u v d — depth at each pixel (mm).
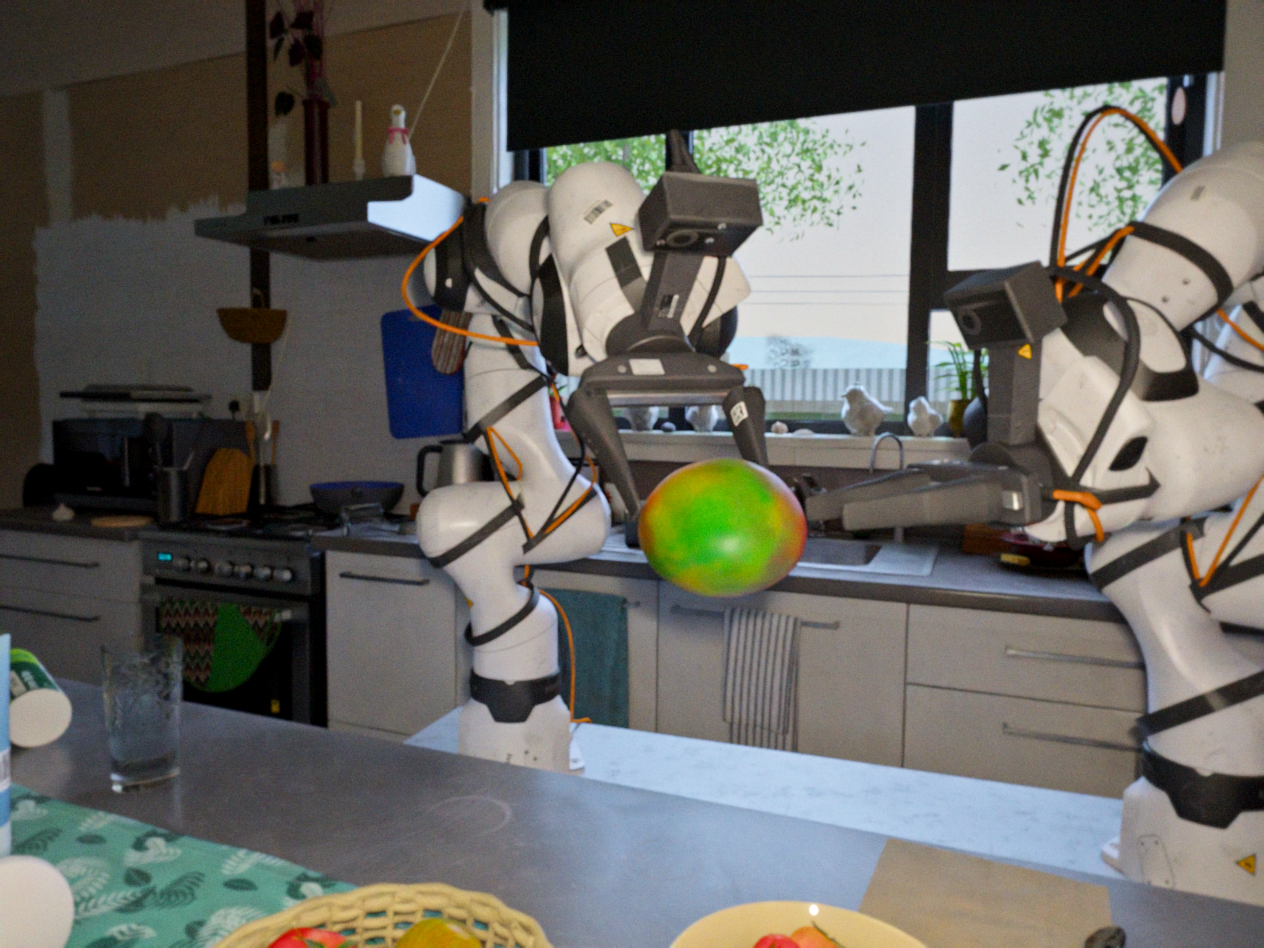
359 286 2855
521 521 1090
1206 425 602
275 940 418
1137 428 532
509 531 1093
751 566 487
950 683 1651
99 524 2512
